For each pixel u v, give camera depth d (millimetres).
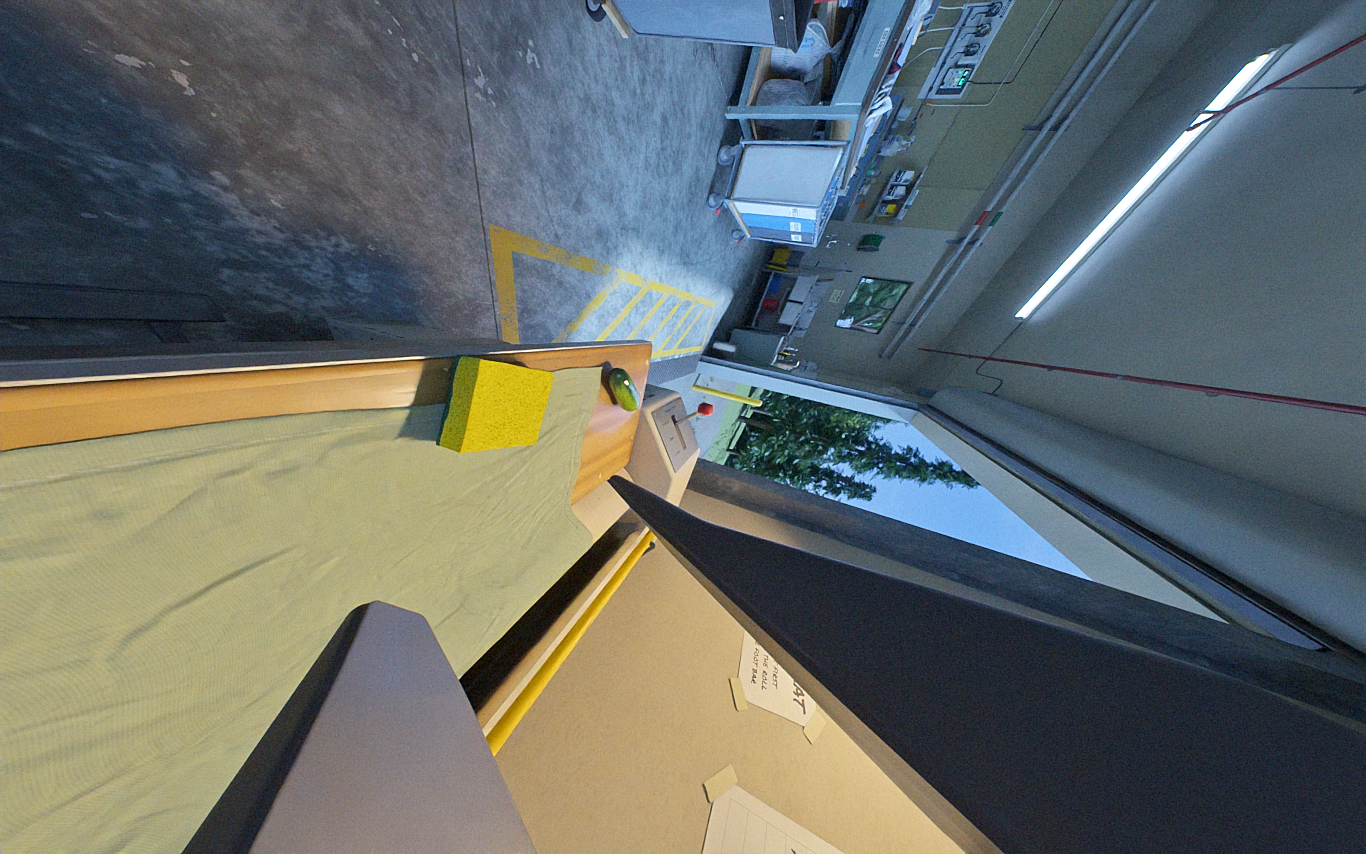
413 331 678
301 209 595
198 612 122
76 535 91
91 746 113
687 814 353
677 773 383
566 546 368
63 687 101
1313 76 1749
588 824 335
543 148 949
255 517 125
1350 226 1345
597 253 1362
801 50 1607
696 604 610
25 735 99
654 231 1671
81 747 111
